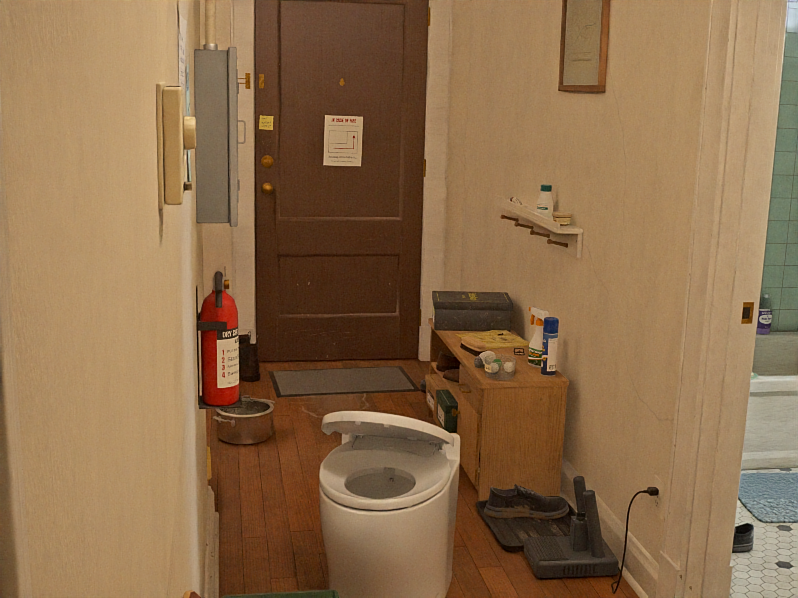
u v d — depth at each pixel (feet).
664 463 9.900
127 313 2.484
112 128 2.188
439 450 10.064
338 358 18.386
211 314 8.260
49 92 1.393
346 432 10.139
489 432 12.260
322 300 18.134
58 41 1.470
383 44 17.323
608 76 11.207
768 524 11.960
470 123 17.534
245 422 14.071
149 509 3.067
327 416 9.228
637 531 10.572
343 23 17.133
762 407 13.536
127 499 2.405
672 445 9.527
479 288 17.076
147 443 3.040
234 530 11.514
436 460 9.736
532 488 12.525
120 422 2.280
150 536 3.084
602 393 11.534
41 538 1.287
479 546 11.283
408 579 9.313
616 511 11.146
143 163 3.028
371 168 17.760
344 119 17.491
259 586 10.268
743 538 11.186
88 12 1.801
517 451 12.379
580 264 12.199
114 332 2.187
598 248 11.600
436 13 17.257
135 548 2.582
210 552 10.198
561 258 12.888
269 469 13.322
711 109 8.702
